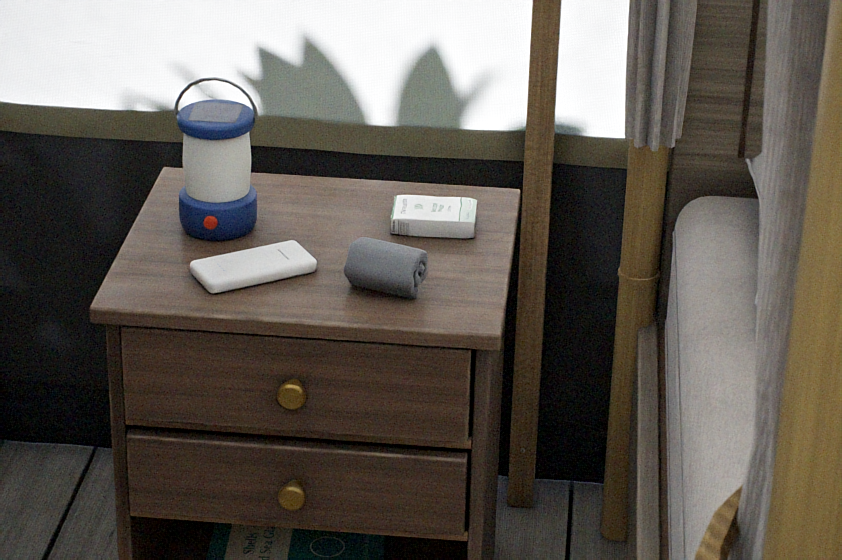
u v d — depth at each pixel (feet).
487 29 8.908
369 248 7.721
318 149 9.240
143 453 7.918
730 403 7.103
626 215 8.841
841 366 1.633
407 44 8.956
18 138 9.368
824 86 1.588
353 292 7.779
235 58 9.101
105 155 9.347
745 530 2.118
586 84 8.979
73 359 9.900
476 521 7.977
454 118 9.105
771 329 2.030
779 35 1.938
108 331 7.749
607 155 9.111
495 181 9.246
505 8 8.854
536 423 9.573
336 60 9.036
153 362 7.727
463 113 9.091
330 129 9.184
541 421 9.840
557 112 9.056
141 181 9.386
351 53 9.012
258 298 7.716
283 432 7.878
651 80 8.164
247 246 8.112
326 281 7.856
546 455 9.935
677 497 7.125
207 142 7.968
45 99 9.247
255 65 9.110
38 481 9.906
